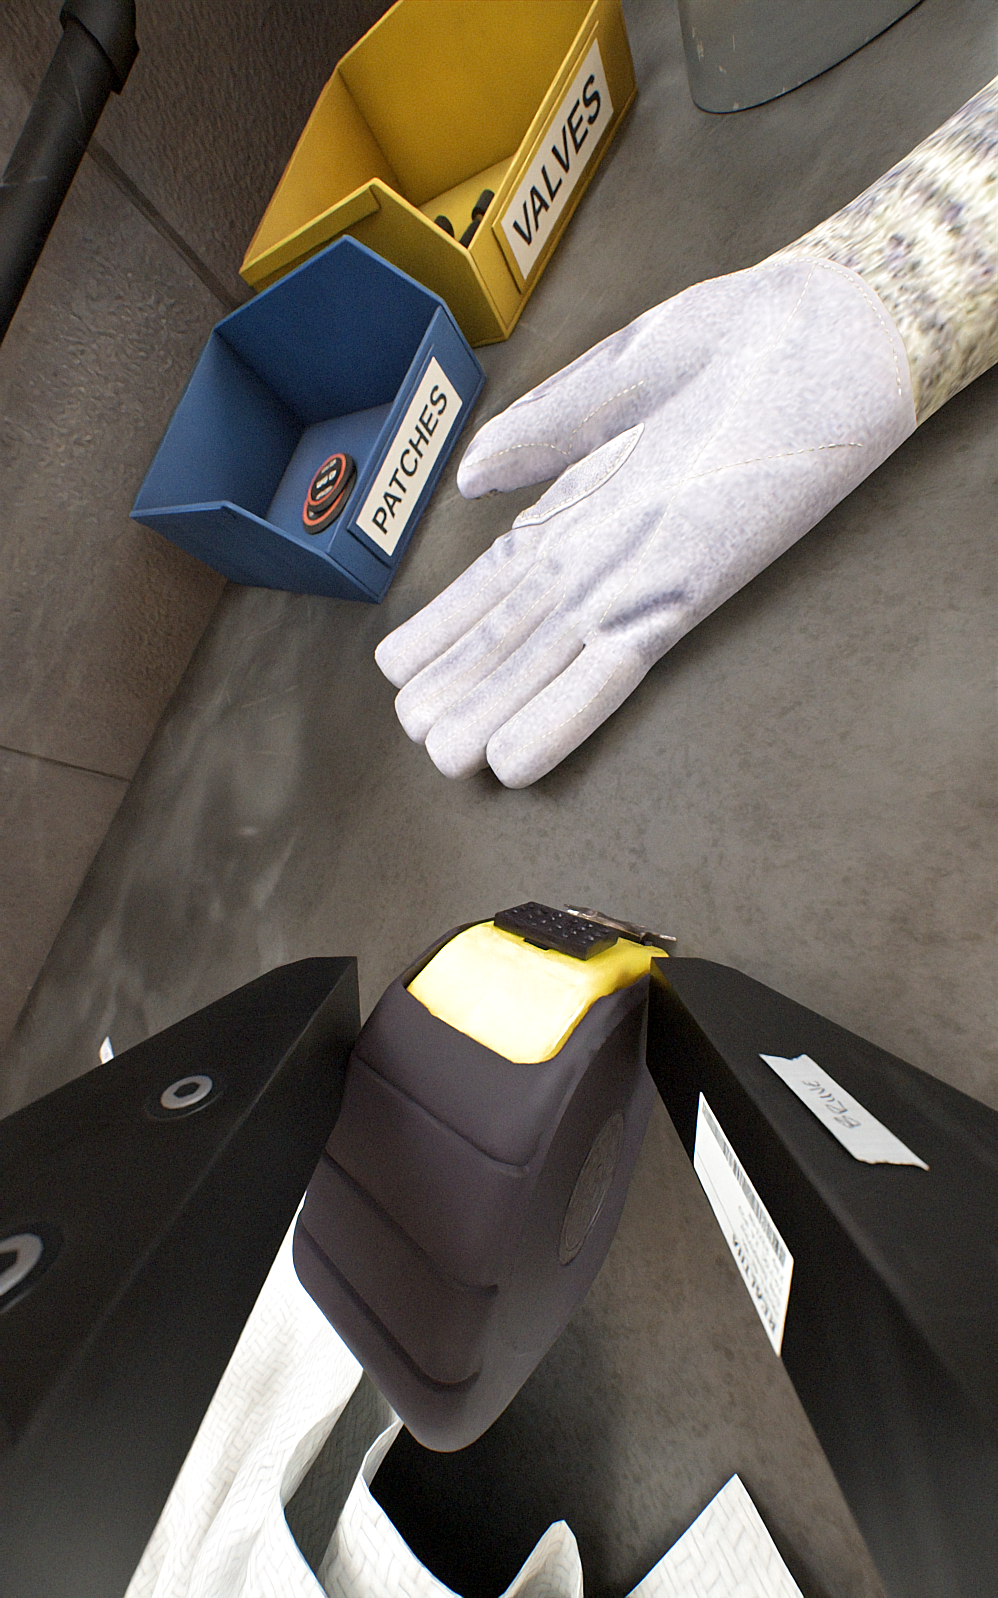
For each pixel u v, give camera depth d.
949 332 0.113
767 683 0.145
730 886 0.137
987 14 0.156
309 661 0.294
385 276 0.230
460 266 0.234
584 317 0.230
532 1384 0.135
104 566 0.378
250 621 0.353
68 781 0.420
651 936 0.146
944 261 0.111
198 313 0.357
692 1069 0.077
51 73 0.242
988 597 0.121
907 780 0.121
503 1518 0.131
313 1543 0.119
